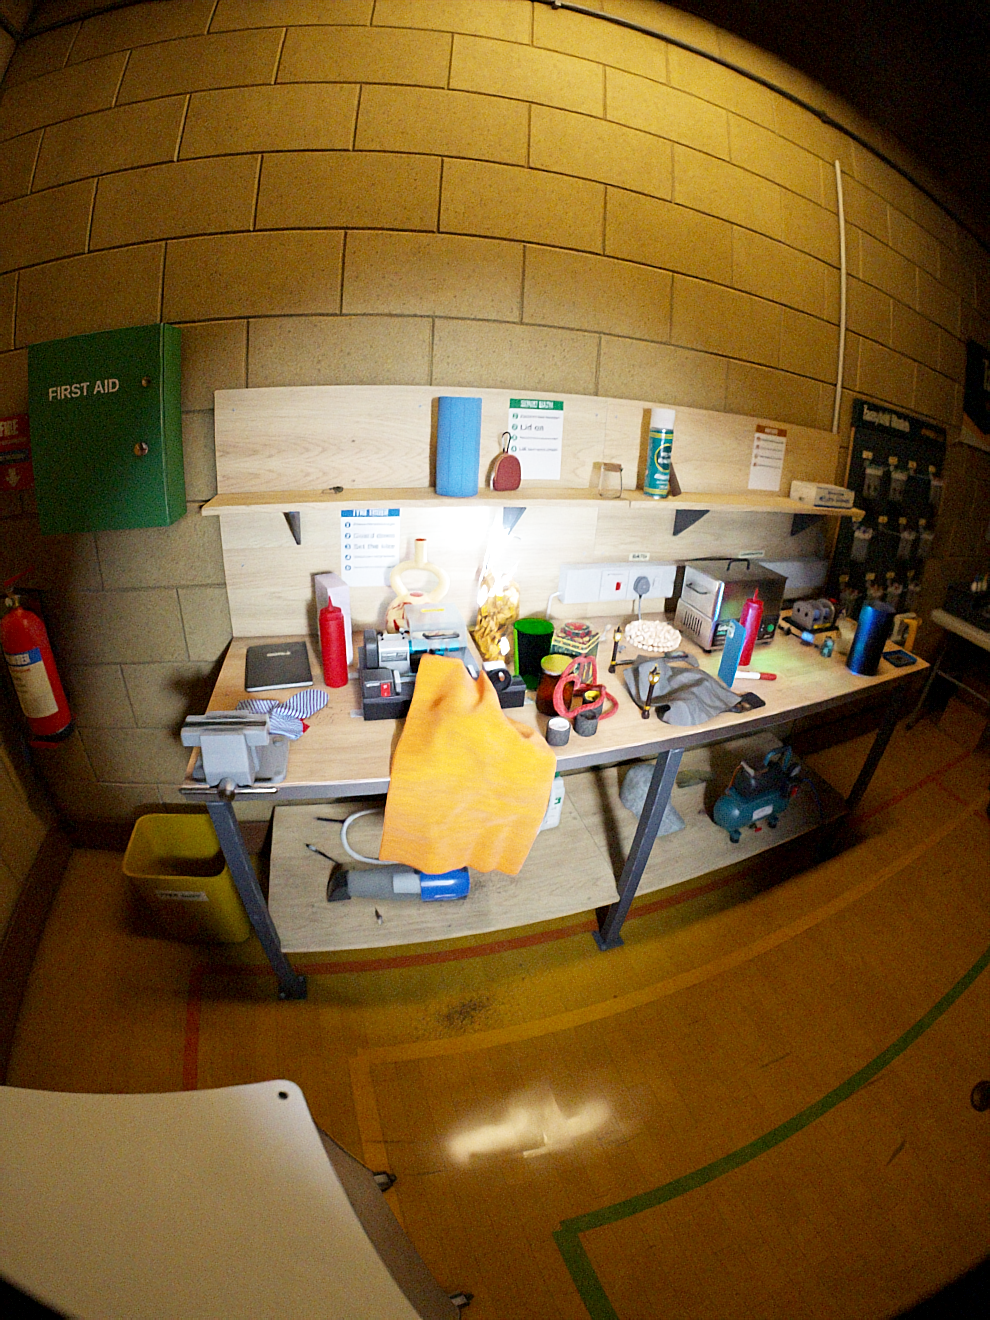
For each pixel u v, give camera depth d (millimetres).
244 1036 932
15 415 969
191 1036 885
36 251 838
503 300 1213
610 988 1172
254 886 929
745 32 985
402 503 1141
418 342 1203
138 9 600
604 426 1370
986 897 1130
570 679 1001
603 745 967
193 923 1152
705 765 1802
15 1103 176
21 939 893
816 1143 554
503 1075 917
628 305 1289
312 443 1205
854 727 2243
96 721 1301
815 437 1564
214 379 1108
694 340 1367
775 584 1328
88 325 964
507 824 950
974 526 2095
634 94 1053
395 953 1280
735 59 1033
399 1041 1001
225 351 1092
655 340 1341
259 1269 113
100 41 614
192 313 1037
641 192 1177
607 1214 507
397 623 1228
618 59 997
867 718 2259
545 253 1191
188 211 937
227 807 847
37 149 711
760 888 1474
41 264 861
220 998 1028
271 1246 145
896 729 2313
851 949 1143
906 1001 880
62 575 1146
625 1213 502
